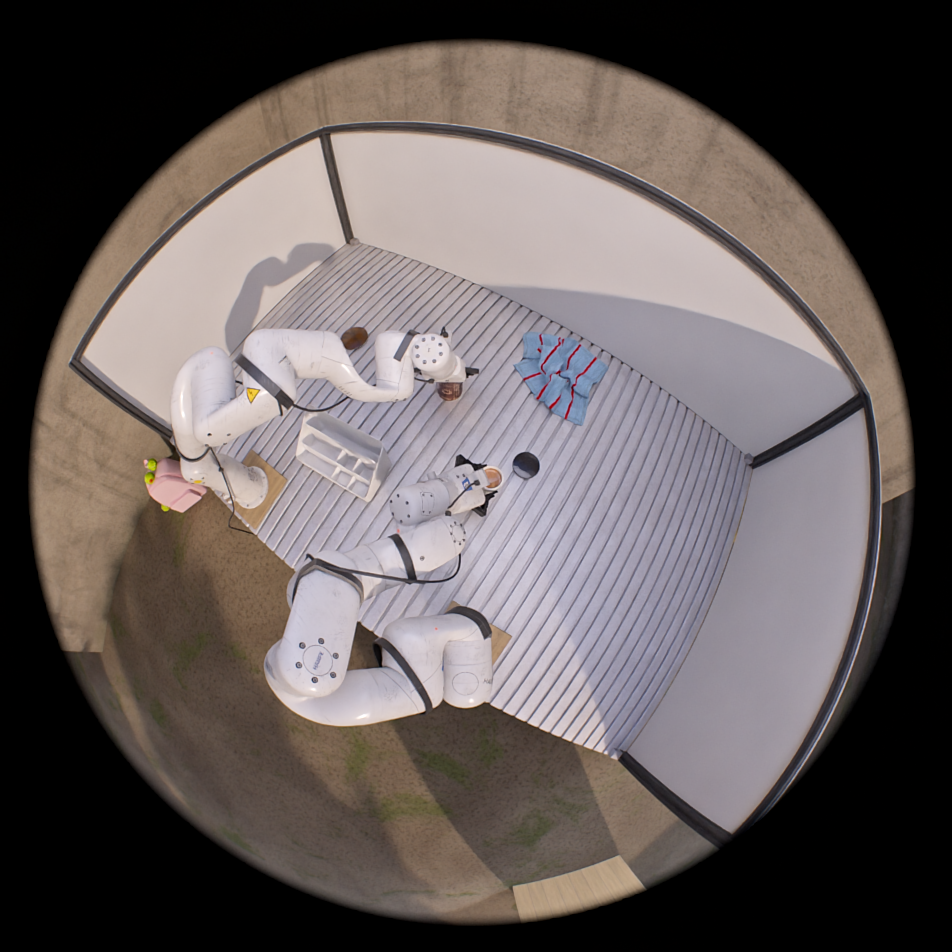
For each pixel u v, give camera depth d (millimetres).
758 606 645
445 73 424
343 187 907
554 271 899
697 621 848
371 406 990
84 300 504
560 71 318
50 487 662
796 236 366
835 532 460
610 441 998
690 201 546
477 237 923
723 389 859
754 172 301
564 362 1040
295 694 335
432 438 982
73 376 662
